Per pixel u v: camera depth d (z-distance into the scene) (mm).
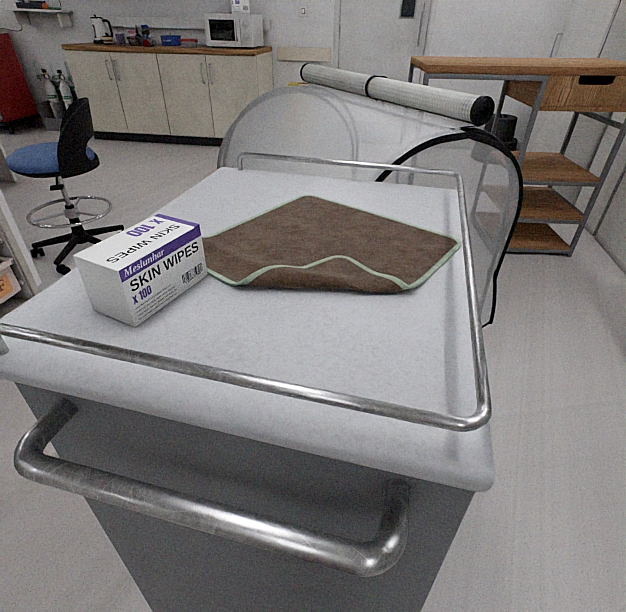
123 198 3075
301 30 3981
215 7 4005
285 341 376
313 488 376
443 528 358
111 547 1068
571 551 1074
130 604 967
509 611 965
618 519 1145
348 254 508
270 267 448
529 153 2504
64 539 1084
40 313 407
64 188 2139
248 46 3779
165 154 4043
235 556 518
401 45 3913
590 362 1664
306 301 429
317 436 294
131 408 331
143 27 4072
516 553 1068
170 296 422
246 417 307
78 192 3170
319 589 509
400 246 527
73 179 3416
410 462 280
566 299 2035
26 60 4651
